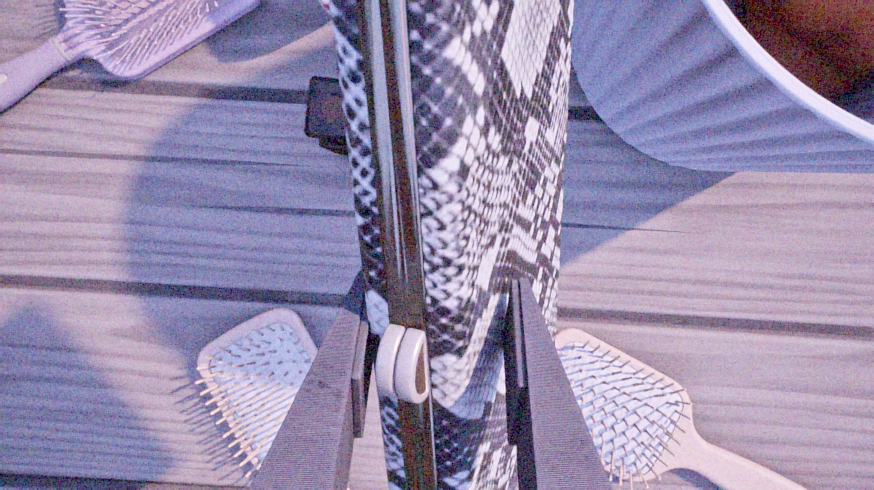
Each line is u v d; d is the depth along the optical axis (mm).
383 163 135
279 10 514
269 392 504
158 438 529
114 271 525
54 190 523
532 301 168
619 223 516
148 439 529
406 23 119
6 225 525
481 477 189
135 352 527
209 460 529
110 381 528
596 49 385
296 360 490
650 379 505
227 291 676
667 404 502
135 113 520
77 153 522
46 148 522
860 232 513
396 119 129
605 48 363
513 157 165
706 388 520
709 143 339
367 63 125
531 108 173
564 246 518
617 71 363
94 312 526
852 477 520
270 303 527
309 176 519
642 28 285
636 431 500
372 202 142
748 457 521
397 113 128
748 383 519
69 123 521
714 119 292
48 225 524
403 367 150
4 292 527
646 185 515
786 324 703
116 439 530
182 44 502
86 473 531
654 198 515
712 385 520
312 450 134
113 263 525
